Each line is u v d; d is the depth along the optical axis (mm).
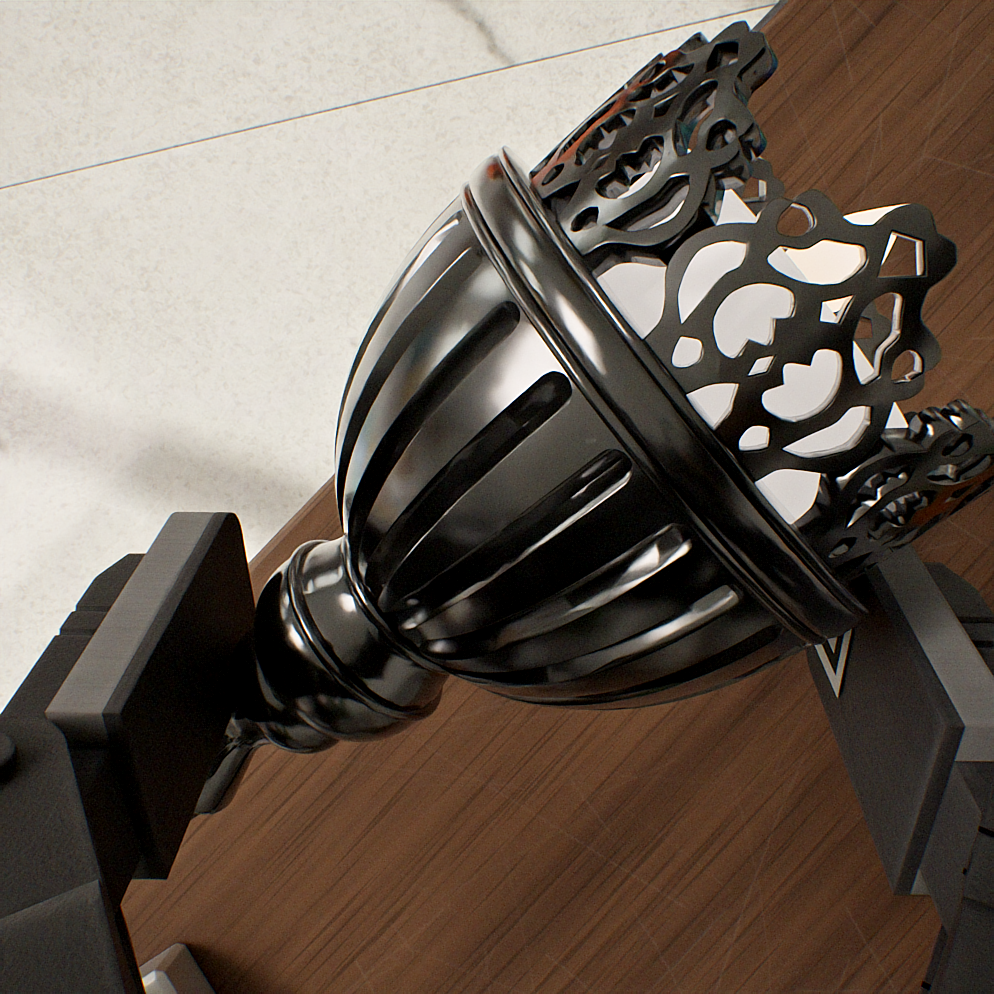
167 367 949
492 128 965
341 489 95
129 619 94
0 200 955
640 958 222
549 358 73
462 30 969
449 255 82
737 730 225
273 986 221
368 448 85
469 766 223
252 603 122
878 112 232
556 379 74
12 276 952
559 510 76
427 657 97
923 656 89
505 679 91
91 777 82
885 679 95
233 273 955
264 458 947
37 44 963
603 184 78
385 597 91
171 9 966
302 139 962
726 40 76
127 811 88
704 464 71
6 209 955
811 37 232
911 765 88
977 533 227
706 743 224
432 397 80
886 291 69
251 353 951
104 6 965
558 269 73
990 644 97
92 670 87
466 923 222
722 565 75
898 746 91
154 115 961
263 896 222
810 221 71
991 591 227
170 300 953
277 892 222
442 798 223
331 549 106
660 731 224
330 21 968
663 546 75
